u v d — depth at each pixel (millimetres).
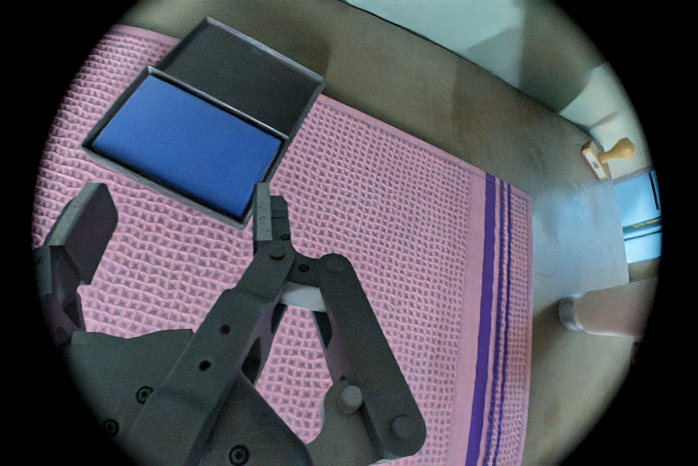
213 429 51
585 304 250
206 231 168
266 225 97
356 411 65
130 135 149
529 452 227
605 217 376
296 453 52
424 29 294
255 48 206
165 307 150
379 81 256
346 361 69
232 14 214
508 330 242
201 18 202
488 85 326
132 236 151
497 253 258
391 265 211
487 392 219
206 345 58
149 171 149
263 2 229
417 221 230
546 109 375
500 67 331
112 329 137
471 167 271
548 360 260
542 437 237
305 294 90
